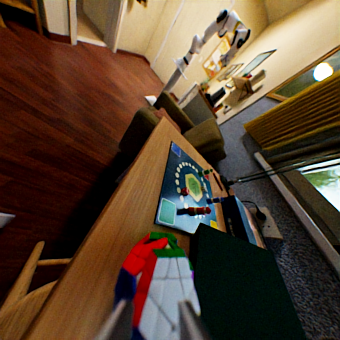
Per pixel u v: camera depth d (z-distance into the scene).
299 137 0.501
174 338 0.057
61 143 0.667
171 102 1.009
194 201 0.250
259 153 0.611
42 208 0.502
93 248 0.096
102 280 0.092
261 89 0.991
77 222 0.567
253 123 0.774
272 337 0.079
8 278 0.380
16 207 0.453
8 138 0.519
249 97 1.066
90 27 1.502
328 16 0.896
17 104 0.596
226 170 0.779
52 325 0.068
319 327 0.268
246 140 0.798
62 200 0.562
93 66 1.194
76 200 0.602
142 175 0.174
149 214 0.153
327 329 0.260
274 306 0.090
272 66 1.104
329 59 0.659
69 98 0.831
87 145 0.776
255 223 0.411
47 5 0.792
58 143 0.656
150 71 2.657
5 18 0.743
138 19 1.692
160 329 0.056
